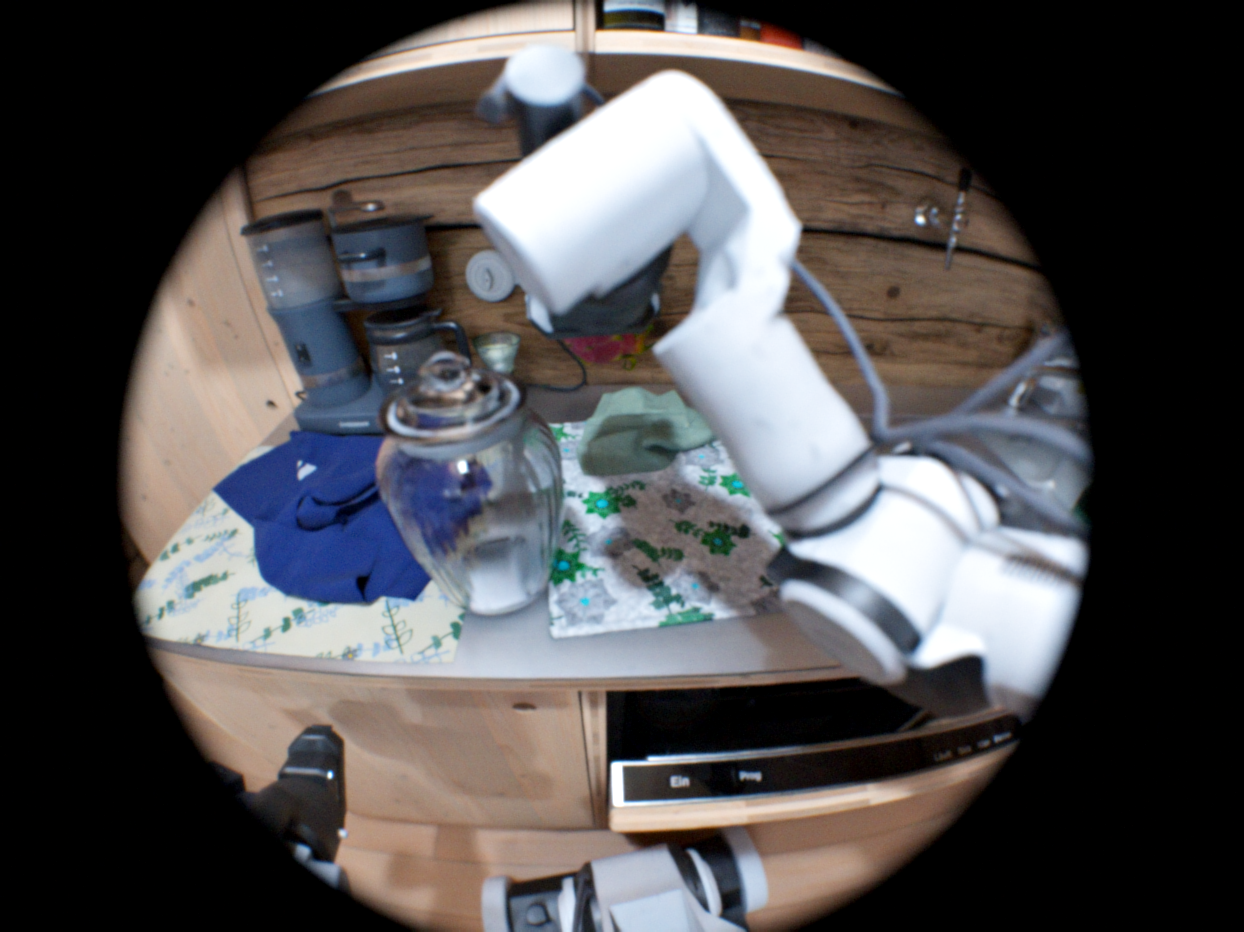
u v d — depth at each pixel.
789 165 0.623
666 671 0.392
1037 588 0.155
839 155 0.609
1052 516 0.146
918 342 0.809
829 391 0.217
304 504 0.490
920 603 0.192
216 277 0.670
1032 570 0.162
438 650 0.406
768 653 0.404
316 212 0.558
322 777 0.358
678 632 0.424
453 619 0.434
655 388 0.847
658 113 0.170
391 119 0.566
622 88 0.512
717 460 0.647
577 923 0.364
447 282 0.735
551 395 0.826
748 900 0.730
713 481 0.607
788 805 0.343
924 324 0.784
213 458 0.929
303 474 0.609
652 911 0.400
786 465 0.216
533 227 0.171
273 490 0.596
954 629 0.182
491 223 0.183
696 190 0.193
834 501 0.218
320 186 0.618
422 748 0.544
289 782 0.328
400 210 0.652
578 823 0.865
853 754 0.395
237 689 0.449
